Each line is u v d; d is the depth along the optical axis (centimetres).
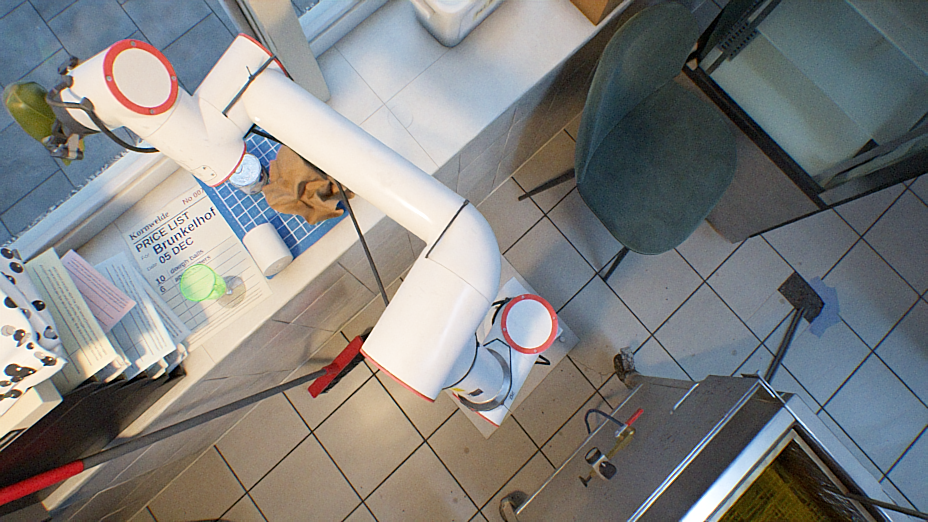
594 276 183.4
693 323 180.0
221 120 61.7
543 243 185.5
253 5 73.4
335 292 132.9
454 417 173.5
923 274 183.7
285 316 115.9
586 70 147.1
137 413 92.0
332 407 174.0
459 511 167.7
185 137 59.4
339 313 157.5
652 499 86.0
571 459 145.5
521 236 186.2
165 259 100.6
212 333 97.8
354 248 114.2
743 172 153.5
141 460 121.3
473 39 110.3
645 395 141.9
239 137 64.9
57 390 71.0
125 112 54.3
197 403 118.4
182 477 169.5
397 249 147.5
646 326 179.8
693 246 185.5
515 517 141.6
